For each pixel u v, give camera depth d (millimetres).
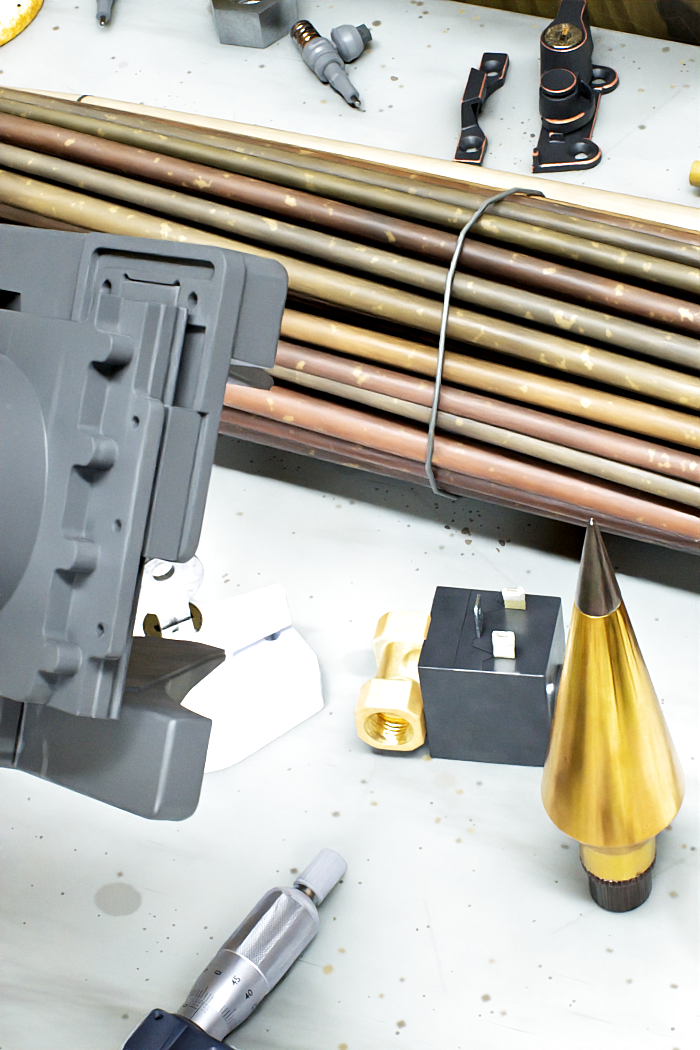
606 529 903
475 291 879
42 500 593
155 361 587
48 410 596
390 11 1119
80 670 588
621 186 1040
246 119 1087
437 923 845
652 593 917
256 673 887
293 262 900
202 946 849
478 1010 824
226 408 933
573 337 880
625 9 1092
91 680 588
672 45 1088
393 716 884
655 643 903
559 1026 818
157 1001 838
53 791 892
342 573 936
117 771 606
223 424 941
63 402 592
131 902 862
